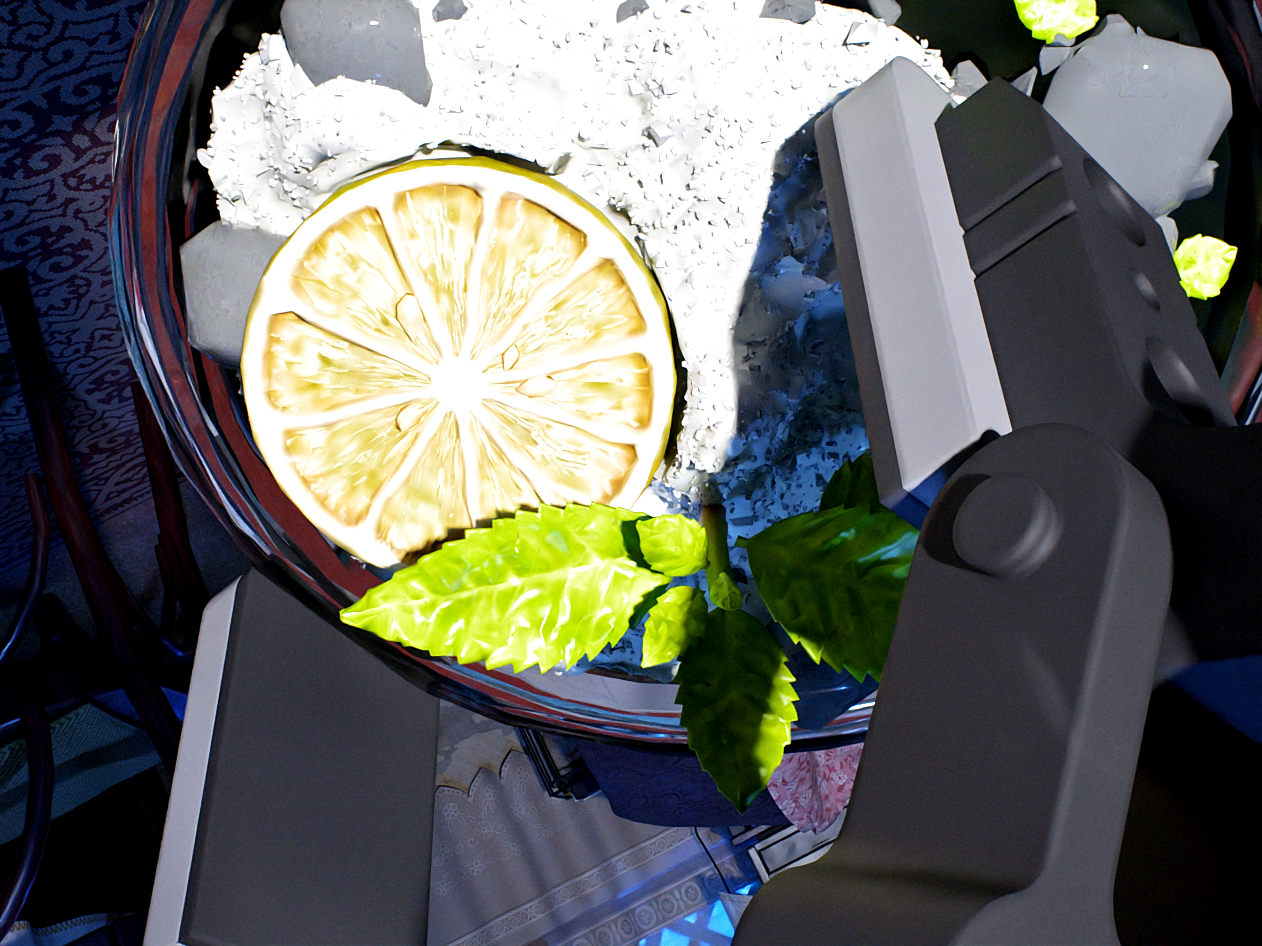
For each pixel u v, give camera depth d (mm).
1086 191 101
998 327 96
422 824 146
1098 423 87
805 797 2361
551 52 122
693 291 125
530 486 130
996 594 80
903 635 83
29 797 1600
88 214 1772
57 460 1744
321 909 133
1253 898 85
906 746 80
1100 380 89
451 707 3548
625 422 129
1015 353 94
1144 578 77
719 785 121
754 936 74
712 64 119
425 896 142
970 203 103
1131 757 75
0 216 1703
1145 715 76
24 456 2234
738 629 125
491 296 126
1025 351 94
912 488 90
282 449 129
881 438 93
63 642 2730
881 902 71
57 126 1610
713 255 124
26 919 2907
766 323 126
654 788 2345
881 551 128
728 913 2759
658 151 124
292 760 139
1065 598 77
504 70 122
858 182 106
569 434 129
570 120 123
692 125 122
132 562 2813
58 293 1891
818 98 122
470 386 127
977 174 104
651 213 125
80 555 1721
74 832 2929
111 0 1481
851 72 121
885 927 70
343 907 135
